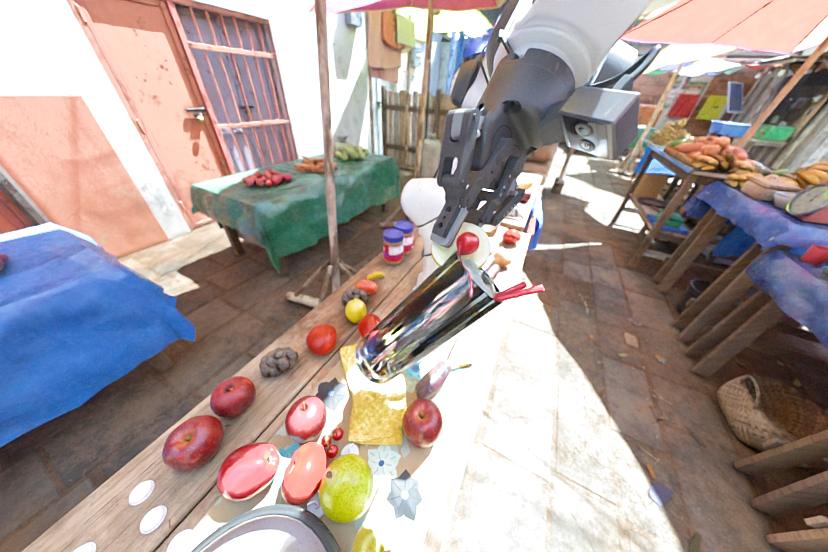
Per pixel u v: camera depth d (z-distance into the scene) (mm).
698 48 3763
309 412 454
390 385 517
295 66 2924
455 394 565
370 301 794
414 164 4777
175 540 364
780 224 1215
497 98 205
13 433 883
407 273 930
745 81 6170
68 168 1741
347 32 3405
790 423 1236
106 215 1964
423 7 2474
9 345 821
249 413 513
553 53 195
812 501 881
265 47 2696
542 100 198
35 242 1107
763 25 2078
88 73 1702
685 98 6631
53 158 1676
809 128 4486
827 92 4306
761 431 1117
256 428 492
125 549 360
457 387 579
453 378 596
